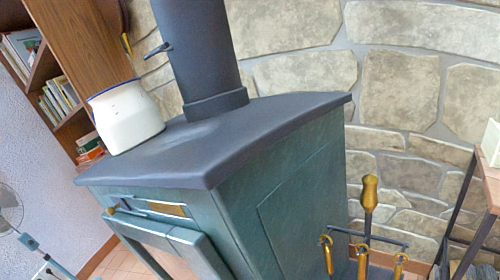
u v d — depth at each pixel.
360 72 0.512
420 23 0.353
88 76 0.403
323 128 0.393
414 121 0.579
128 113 0.272
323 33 0.431
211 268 0.314
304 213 0.427
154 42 0.464
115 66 0.475
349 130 0.670
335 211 0.592
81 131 0.804
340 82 0.541
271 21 0.412
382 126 0.629
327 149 0.432
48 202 0.766
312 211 0.459
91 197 1.066
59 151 0.731
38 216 0.723
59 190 0.816
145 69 0.562
